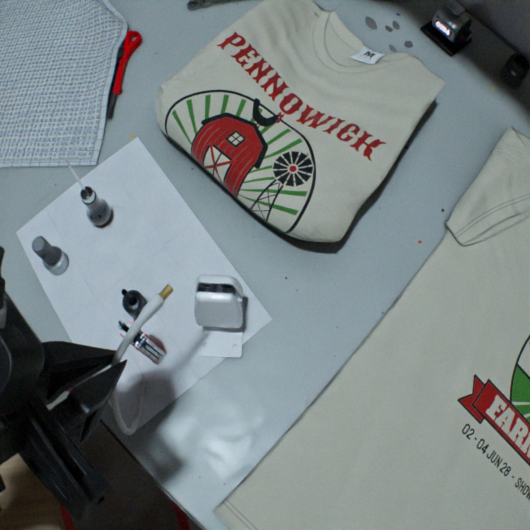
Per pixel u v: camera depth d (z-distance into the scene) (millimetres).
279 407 509
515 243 574
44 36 662
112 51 628
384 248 569
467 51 682
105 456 1306
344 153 535
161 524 1252
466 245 571
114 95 619
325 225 505
